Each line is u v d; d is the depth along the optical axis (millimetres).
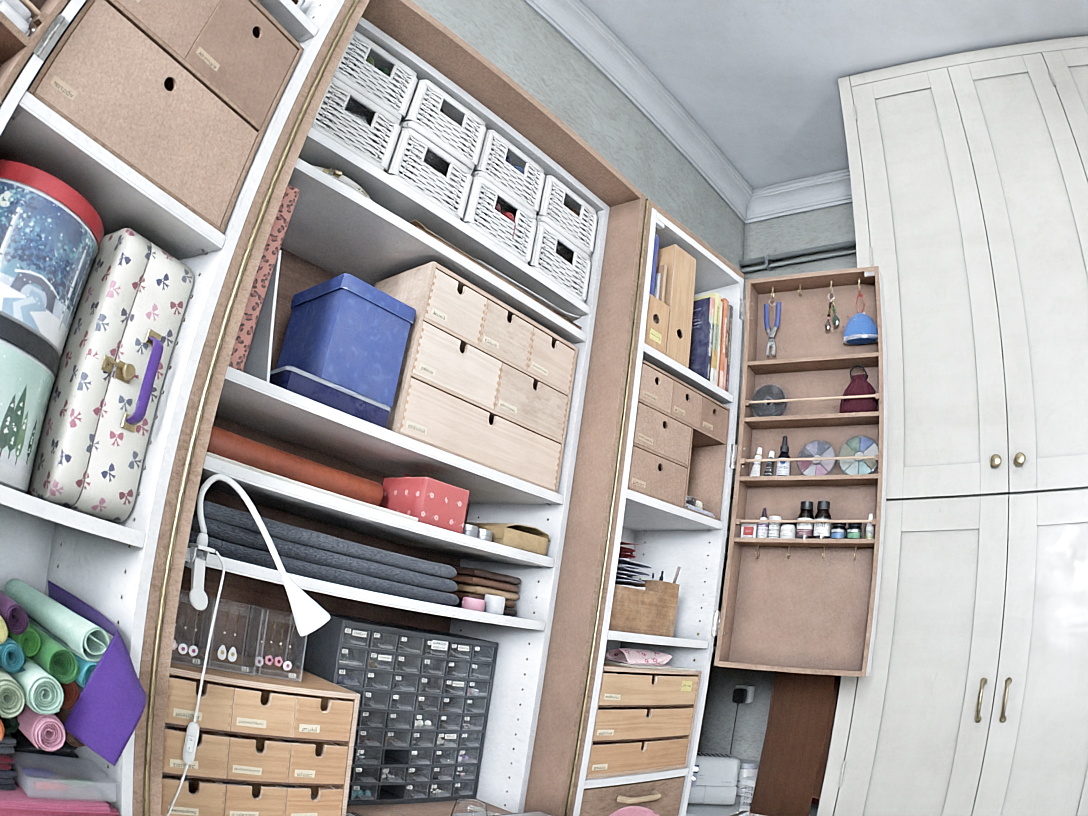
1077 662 1270
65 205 597
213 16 733
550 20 2158
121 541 672
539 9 2116
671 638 1501
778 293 1868
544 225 1471
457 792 1321
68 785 547
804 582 1590
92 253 676
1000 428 1605
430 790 1242
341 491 1150
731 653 1634
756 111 2589
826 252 2865
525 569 1448
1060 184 1612
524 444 1382
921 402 1796
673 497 1561
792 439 1723
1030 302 1627
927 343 1827
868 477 1514
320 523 1312
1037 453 1518
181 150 730
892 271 1954
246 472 922
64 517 600
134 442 727
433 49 1183
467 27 1863
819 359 1673
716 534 1681
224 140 794
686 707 1564
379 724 1202
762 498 1721
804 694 1762
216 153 785
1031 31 1695
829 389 1704
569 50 2245
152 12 639
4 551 724
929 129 1977
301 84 902
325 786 995
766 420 1709
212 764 811
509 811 1269
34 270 569
